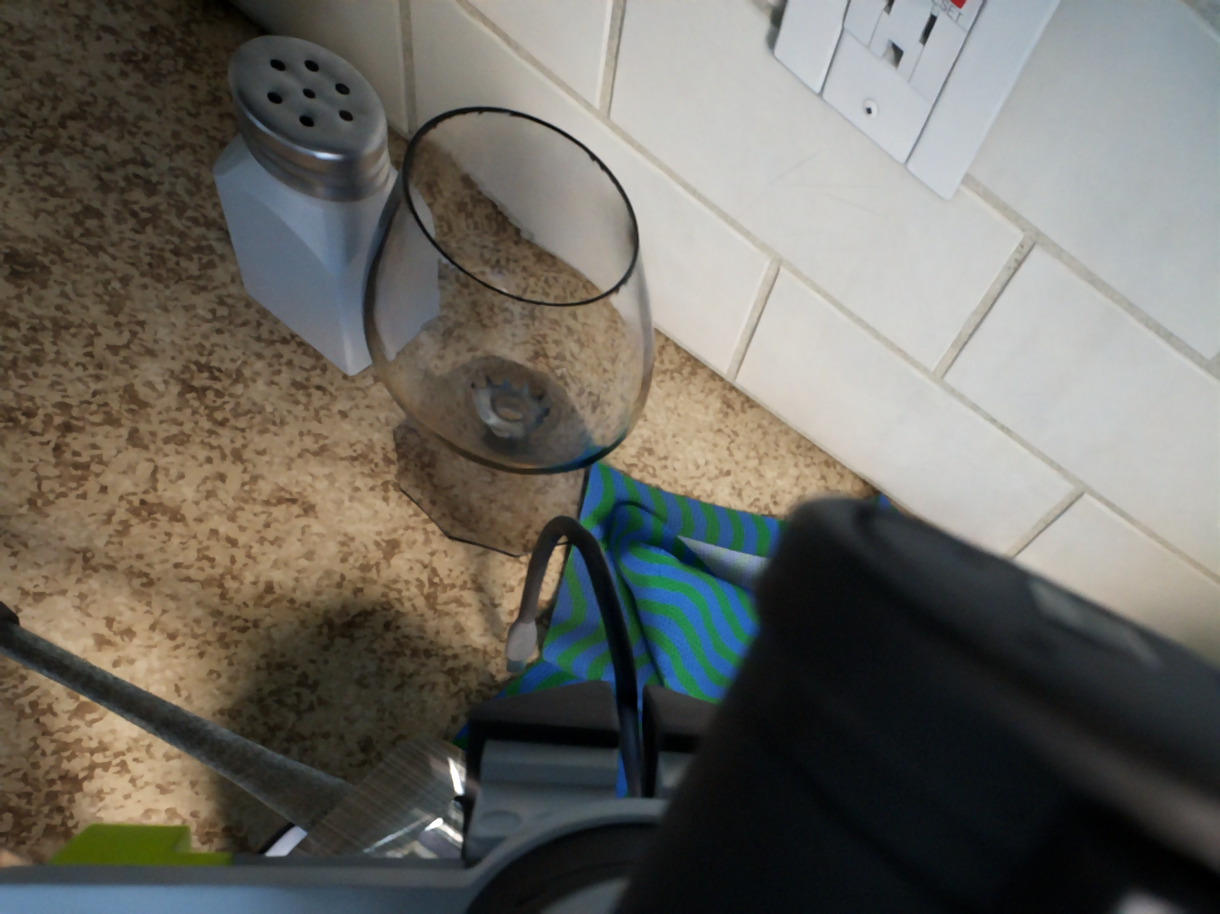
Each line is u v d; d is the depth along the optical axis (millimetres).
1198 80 311
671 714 214
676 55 378
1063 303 381
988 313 398
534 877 155
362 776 387
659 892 73
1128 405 402
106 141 429
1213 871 52
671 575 419
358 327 411
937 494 486
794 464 494
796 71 355
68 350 401
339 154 353
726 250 432
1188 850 51
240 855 180
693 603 423
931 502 493
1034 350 401
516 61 412
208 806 369
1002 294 389
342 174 359
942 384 435
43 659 322
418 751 319
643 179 424
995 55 324
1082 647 71
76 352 401
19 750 358
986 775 54
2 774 355
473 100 436
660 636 418
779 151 386
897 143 357
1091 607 97
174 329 415
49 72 430
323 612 400
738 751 68
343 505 415
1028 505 466
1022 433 435
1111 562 472
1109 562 472
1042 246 369
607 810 164
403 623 409
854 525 71
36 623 370
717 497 474
